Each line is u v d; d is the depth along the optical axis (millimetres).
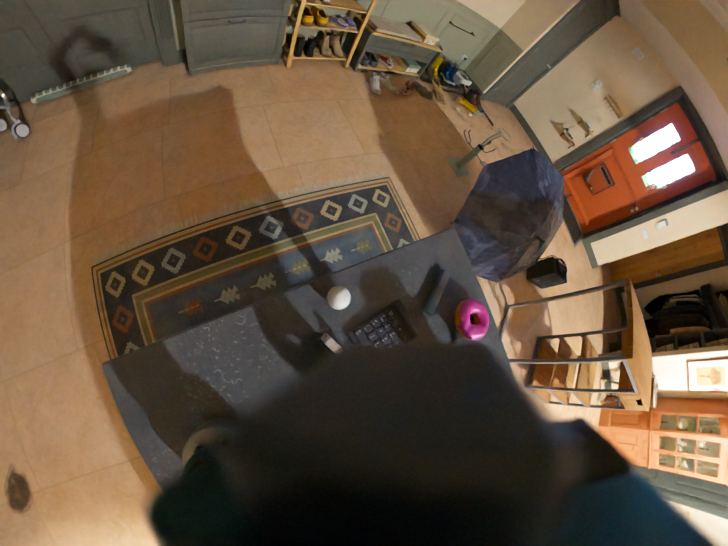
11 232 479
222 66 1296
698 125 1035
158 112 1048
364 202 1462
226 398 318
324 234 1301
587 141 2402
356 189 1466
